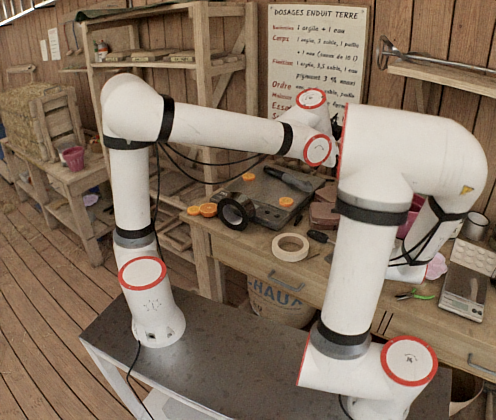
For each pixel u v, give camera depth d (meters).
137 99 0.539
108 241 2.442
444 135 0.374
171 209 2.266
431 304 0.799
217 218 1.177
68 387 1.399
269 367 0.750
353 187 0.437
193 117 0.579
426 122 0.388
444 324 0.736
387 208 0.421
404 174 0.403
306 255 0.993
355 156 0.413
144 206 0.776
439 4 0.848
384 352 0.542
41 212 2.824
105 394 1.392
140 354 0.778
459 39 0.866
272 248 1.009
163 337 0.789
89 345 0.803
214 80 1.592
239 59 1.354
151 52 1.330
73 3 1.980
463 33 0.848
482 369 0.682
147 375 0.726
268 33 1.270
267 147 0.679
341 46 1.121
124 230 0.783
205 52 1.107
